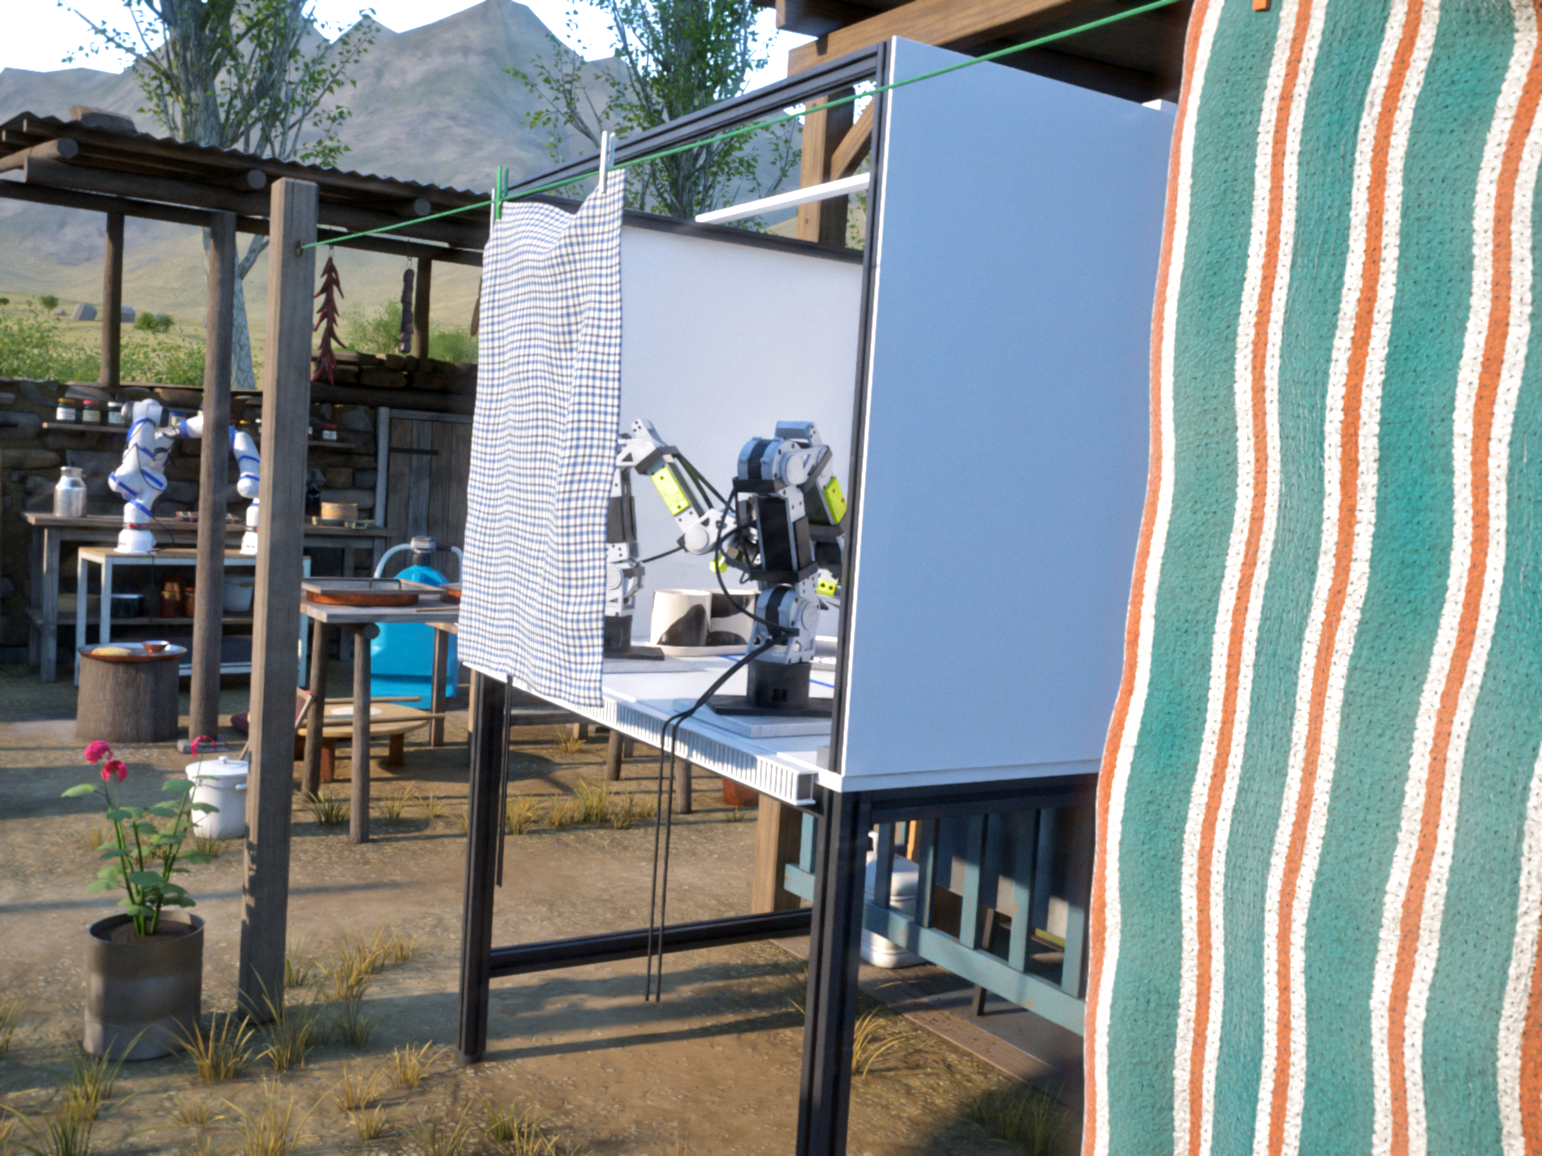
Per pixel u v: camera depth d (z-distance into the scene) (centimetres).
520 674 195.2
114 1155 244.9
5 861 406.8
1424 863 84.2
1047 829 308.9
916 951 335.4
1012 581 188.4
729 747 194.2
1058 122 185.4
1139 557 103.0
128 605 724.0
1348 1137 88.3
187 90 1049.7
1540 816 77.5
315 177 552.1
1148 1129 102.5
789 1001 338.1
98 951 281.8
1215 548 98.0
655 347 305.5
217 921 367.8
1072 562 193.9
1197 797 99.5
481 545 208.2
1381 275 88.4
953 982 357.7
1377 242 88.7
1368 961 87.2
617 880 427.9
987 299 181.8
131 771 526.0
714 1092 285.6
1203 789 99.1
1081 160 188.2
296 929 365.7
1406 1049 84.8
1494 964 79.7
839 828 178.9
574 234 181.0
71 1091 258.6
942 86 174.9
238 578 779.6
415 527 863.2
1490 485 82.0
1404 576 86.1
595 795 496.4
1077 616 195.4
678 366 308.9
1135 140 193.0
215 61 1067.8
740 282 315.3
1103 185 190.7
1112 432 195.7
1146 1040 102.3
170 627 796.7
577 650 181.8
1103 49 415.6
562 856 450.1
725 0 1194.3
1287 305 93.8
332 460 836.8
